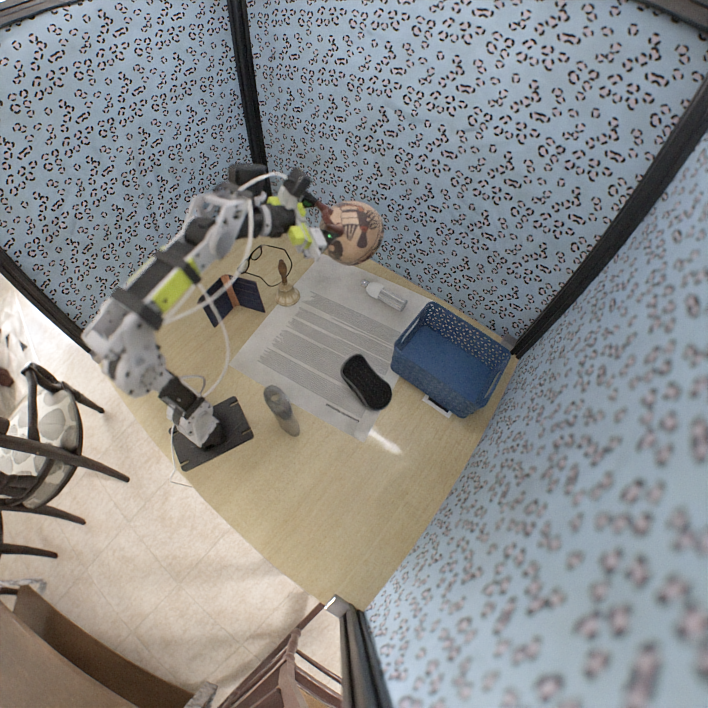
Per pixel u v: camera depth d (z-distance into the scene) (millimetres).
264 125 859
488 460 578
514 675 136
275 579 1189
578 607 141
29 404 886
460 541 425
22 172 414
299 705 389
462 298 909
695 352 168
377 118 636
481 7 318
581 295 582
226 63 644
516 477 404
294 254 1063
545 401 479
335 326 912
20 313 1921
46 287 616
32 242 523
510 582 238
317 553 610
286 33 551
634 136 323
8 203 422
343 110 668
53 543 1125
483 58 395
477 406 676
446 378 828
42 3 215
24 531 1120
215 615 1075
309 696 564
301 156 881
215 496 664
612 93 299
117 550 1175
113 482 1354
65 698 484
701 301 179
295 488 684
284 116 787
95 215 641
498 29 335
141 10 376
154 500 1333
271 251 1071
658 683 56
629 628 93
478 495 499
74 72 372
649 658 69
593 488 222
